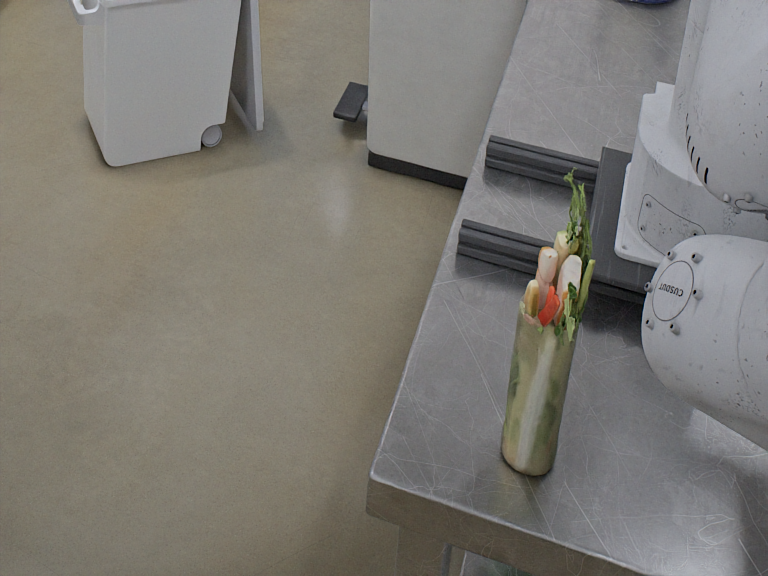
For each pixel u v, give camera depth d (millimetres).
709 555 798
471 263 1038
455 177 2679
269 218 2591
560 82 1286
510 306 994
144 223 2568
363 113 2937
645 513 825
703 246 602
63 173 2709
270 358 2246
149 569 1866
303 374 2214
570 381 926
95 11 2573
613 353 952
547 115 1233
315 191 2674
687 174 968
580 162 1131
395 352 2266
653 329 605
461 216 1092
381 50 2617
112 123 2681
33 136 2827
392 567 1878
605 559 797
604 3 1436
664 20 1404
